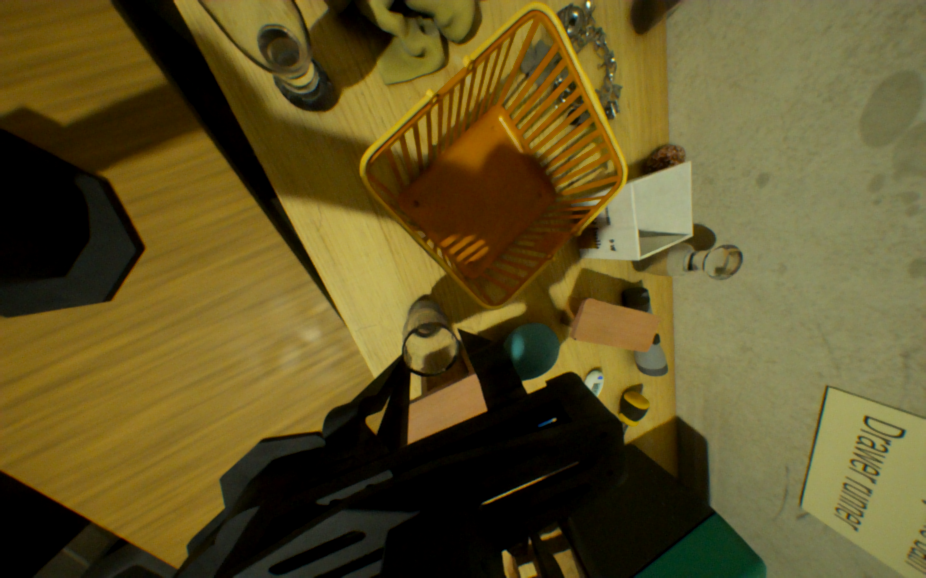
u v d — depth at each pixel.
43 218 0.227
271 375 0.345
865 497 0.226
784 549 0.318
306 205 0.184
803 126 0.187
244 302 0.315
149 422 0.314
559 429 0.068
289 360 0.347
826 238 0.196
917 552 0.208
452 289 0.235
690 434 0.396
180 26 0.366
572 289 0.279
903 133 0.153
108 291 0.268
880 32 0.148
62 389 0.281
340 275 0.202
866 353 0.197
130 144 0.253
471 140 0.205
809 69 0.176
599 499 0.322
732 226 0.249
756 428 0.297
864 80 0.158
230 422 0.343
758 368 0.273
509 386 0.093
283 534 0.080
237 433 0.349
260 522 0.079
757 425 0.295
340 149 0.182
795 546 0.304
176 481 0.339
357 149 0.186
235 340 0.322
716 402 0.334
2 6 0.212
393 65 0.178
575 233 0.167
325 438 0.101
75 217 0.247
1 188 0.208
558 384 0.087
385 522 0.067
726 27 0.205
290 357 0.347
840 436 0.227
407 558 0.061
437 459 0.064
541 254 0.256
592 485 0.080
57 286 0.255
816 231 0.199
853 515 0.239
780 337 0.245
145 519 0.339
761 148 0.211
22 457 0.284
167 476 0.335
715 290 0.285
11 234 0.207
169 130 0.259
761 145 0.211
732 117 0.221
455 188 0.211
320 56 0.167
